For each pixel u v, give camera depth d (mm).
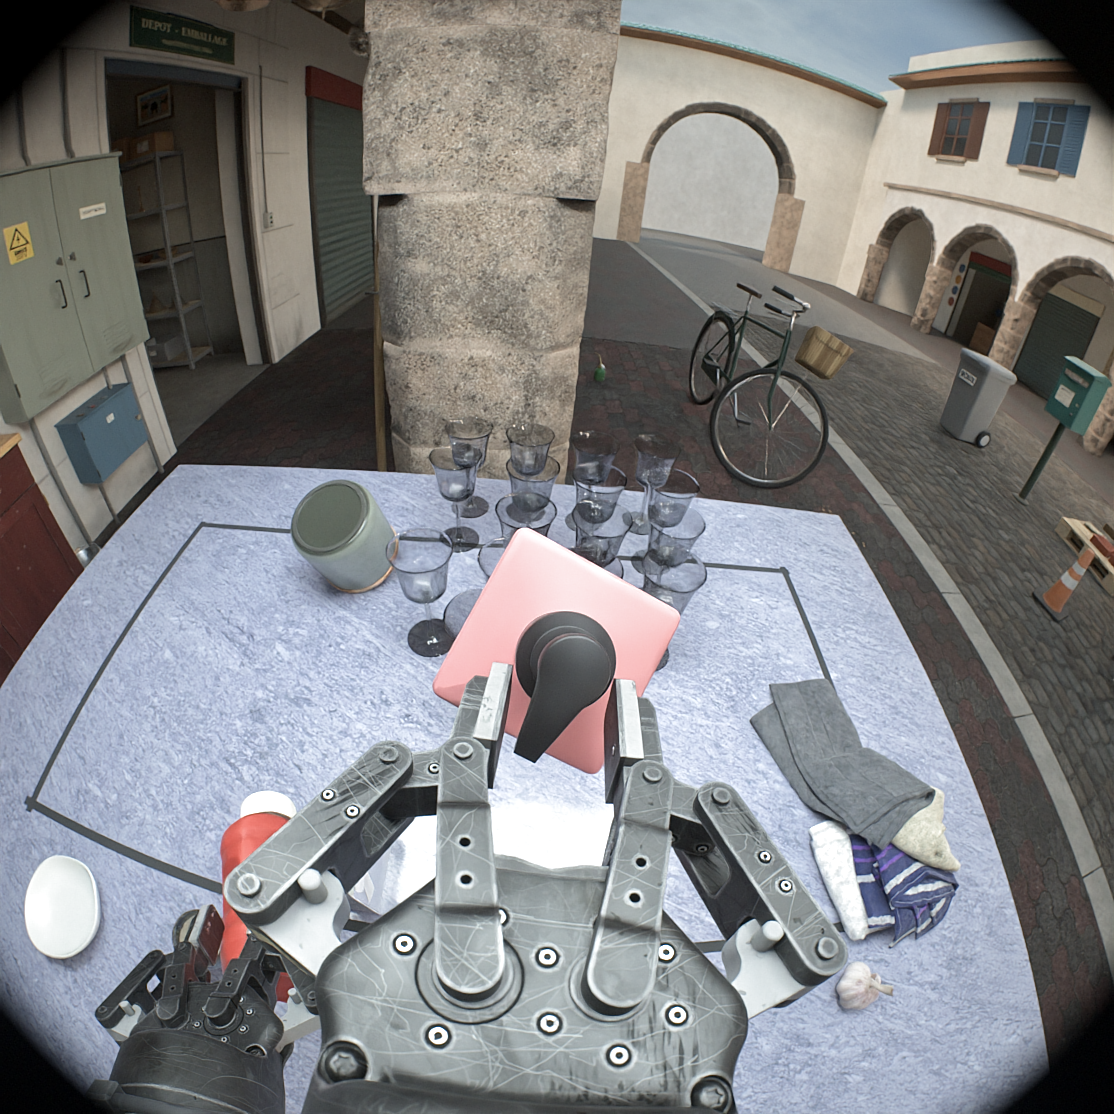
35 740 474
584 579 196
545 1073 55
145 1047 87
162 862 417
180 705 583
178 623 690
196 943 179
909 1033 318
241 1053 108
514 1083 52
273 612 736
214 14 1455
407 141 737
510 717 188
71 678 568
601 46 615
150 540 828
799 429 3435
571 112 709
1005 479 3480
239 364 3668
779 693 688
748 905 92
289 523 904
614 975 67
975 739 1493
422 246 893
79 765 472
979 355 3536
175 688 601
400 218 850
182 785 498
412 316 996
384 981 66
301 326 4010
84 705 541
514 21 577
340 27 2794
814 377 4551
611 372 3845
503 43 608
